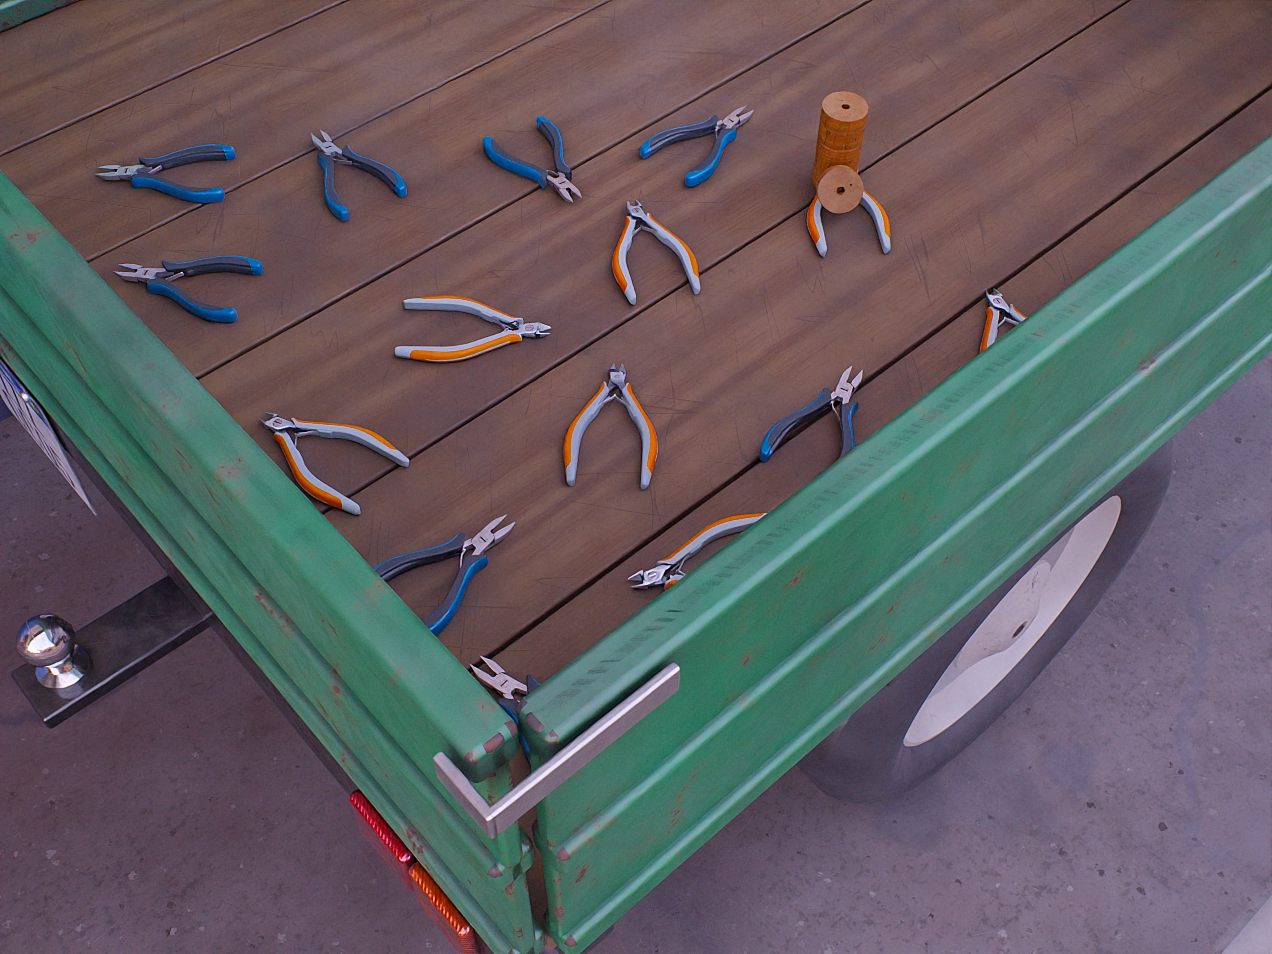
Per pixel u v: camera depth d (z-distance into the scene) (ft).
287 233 4.136
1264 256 3.231
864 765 4.360
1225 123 4.483
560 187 4.224
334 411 3.703
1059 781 5.314
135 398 2.498
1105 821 5.214
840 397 3.704
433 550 3.370
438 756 2.006
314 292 3.981
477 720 2.035
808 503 2.288
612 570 3.390
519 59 4.682
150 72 4.621
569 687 2.070
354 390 3.751
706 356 3.833
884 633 2.988
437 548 3.373
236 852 5.121
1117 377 3.006
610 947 4.907
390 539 3.440
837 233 4.149
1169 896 5.037
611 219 4.187
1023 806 5.249
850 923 4.966
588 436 3.651
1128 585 5.876
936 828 5.191
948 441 2.404
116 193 4.245
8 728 5.434
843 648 2.842
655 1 4.897
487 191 4.261
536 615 3.304
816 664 2.686
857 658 2.963
